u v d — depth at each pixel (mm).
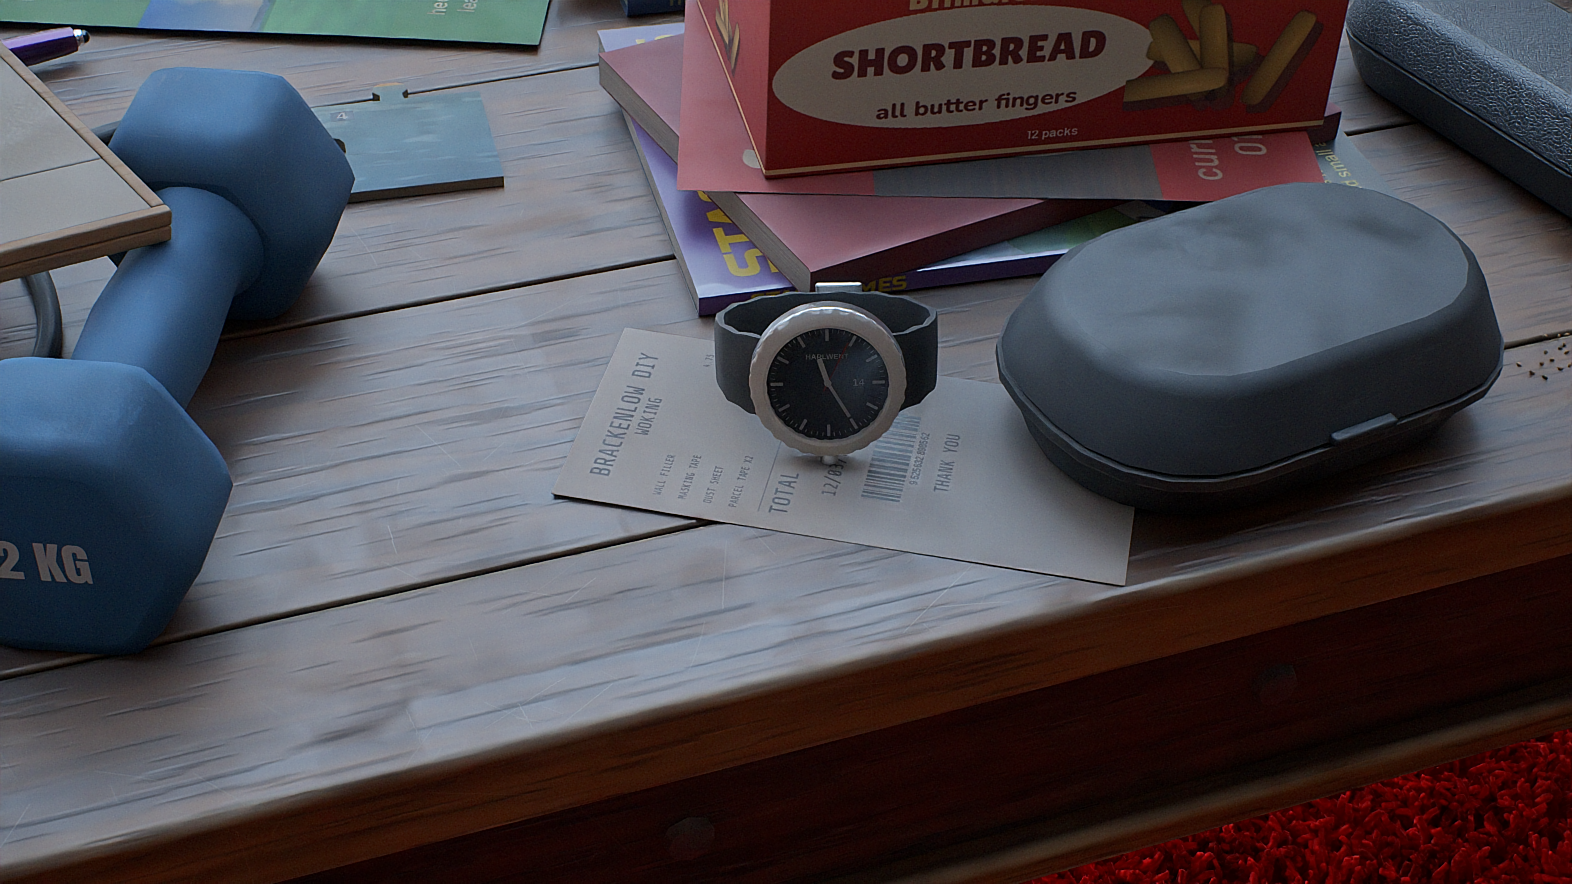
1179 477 591
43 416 528
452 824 551
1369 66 791
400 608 578
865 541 603
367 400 646
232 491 612
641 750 559
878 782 640
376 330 672
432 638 569
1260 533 612
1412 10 771
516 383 654
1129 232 638
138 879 523
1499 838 1064
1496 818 1078
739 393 629
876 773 637
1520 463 639
